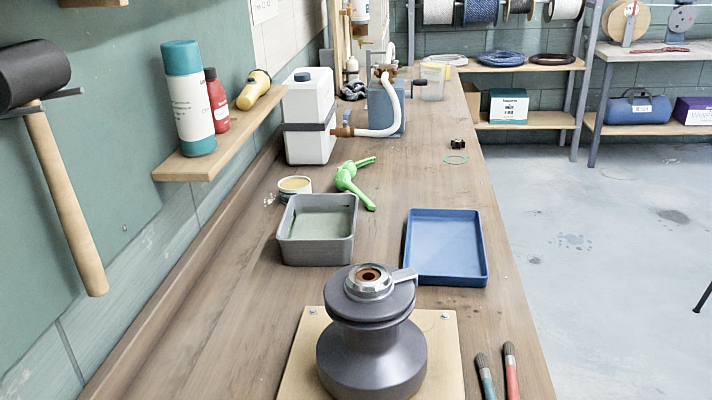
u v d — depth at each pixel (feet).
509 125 12.010
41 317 2.046
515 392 2.429
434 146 5.504
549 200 10.483
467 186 4.585
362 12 7.580
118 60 2.558
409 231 3.839
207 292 3.342
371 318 2.164
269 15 5.389
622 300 7.555
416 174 4.869
